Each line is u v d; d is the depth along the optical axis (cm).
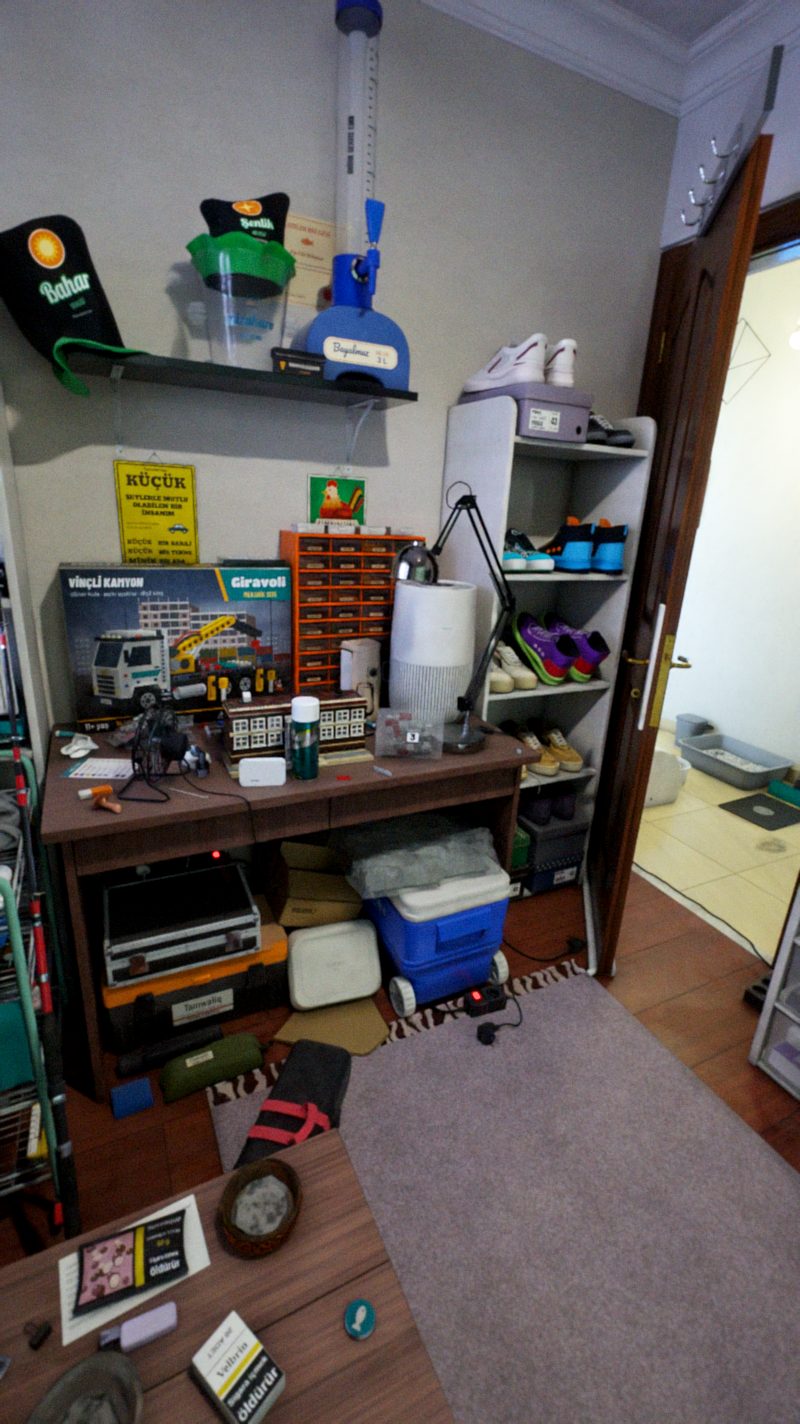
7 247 118.5
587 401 170.9
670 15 170.4
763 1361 104.0
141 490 161.8
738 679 361.5
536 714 244.8
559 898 226.9
